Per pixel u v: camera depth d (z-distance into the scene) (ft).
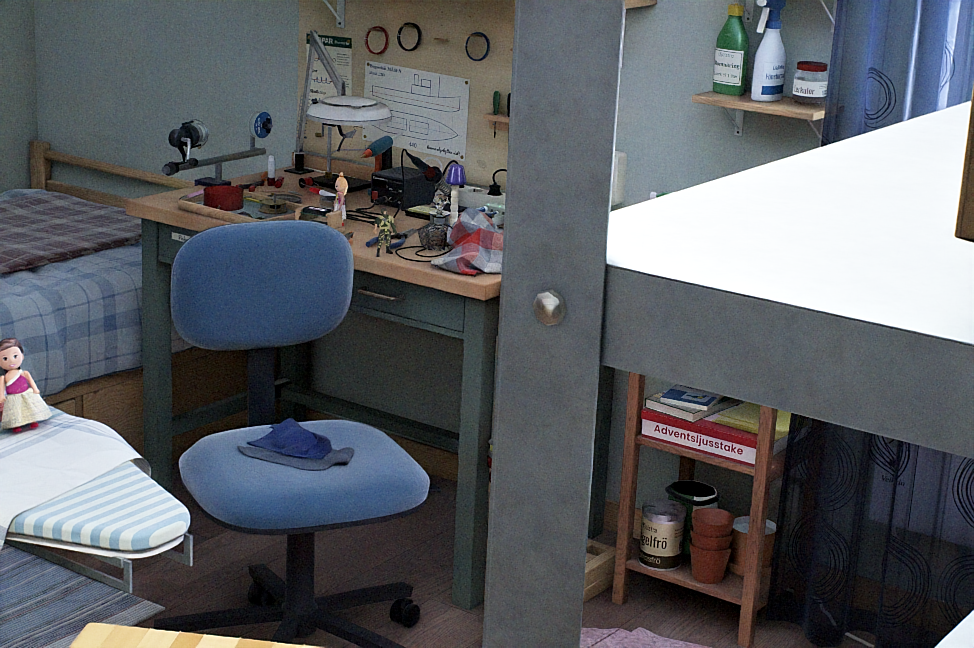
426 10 13.805
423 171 13.185
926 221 1.848
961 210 1.773
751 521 11.778
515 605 1.764
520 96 1.629
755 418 11.967
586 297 1.634
